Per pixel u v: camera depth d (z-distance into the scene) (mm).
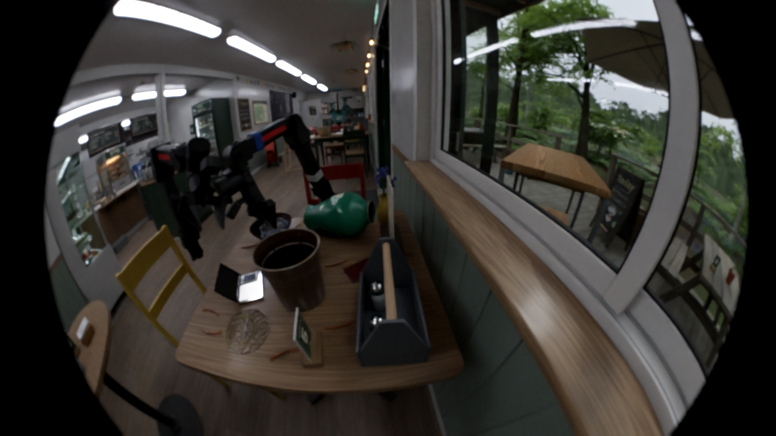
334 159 5149
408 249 671
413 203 915
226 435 392
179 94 2603
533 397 188
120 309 656
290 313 436
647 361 69
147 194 1528
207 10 717
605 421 53
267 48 2284
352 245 691
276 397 699
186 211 315
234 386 677
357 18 1879
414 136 779
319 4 1380
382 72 2433
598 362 113
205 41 1240
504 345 286
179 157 326
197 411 427
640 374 68
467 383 415
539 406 169
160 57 902
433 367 332
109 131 1070
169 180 434
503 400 257
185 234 499
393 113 1248
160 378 452
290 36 2077
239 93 3376
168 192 433
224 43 1541
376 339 281
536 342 161
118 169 1577
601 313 156
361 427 630
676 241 869
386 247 427
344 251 662
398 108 1069
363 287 470
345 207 645
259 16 1265
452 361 340
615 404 62
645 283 119
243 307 429
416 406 734
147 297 962
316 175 774
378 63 2354
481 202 458
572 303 192
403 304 469
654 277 1061
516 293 223
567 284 221
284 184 3559
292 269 368
